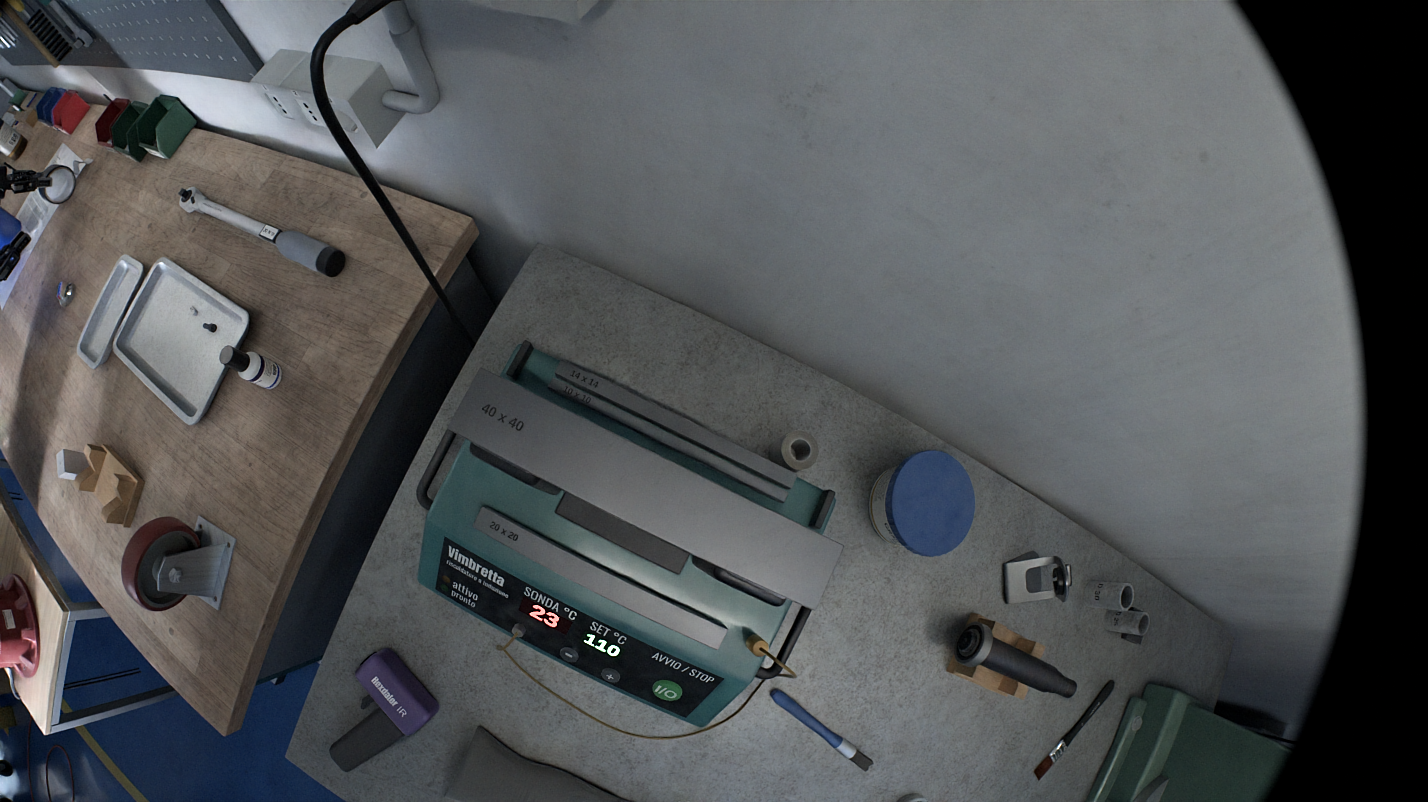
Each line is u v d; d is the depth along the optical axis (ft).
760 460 1.417
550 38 1.012
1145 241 0.646
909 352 1.556
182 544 1.584
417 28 1.098
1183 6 0.261
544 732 1.664
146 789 3.972
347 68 1.309
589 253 2.064
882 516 1.686
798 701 1.676
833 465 1.842
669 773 1.630
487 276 2.933
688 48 0.897
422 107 1.369
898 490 1.582
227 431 1.887
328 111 0.685
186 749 4.149
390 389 2.263
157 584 1.405
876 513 1.732
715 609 1.385
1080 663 1.646
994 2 0.483
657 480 0.901
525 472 1.077
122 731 4.125
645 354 1.926
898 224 1.078
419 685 1.655
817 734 1.648
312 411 1.900
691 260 1.747
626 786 1.621
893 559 1.771
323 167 2.140
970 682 1.662
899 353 1.597
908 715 1.648
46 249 2.164
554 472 0.906
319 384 1.922
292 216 2.088
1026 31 0.491
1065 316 0.976
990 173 0.788
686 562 1.412
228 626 1.725
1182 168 0.469
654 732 1.663
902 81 0.725
